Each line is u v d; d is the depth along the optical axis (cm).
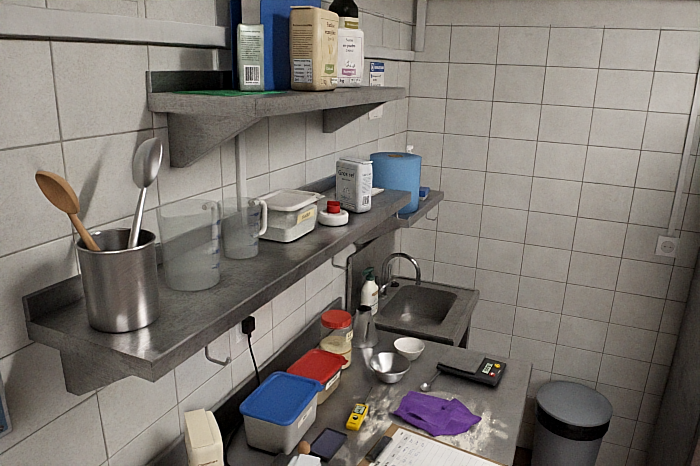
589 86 208.9
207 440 101.7
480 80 225.0
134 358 71.5
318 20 108.9
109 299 75.3
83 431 93.4
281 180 146.1
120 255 73.9
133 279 75.9
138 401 105.7
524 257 237.9
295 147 150.6
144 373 71.6
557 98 214.9
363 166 141.2
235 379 138.6
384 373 154.3
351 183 142.9
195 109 93.0
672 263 213.8
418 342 175.4
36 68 75.7
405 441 132.9
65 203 68.0
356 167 140.9
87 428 94.1
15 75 72.8
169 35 96.9
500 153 229.9
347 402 148.9
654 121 202.9
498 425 140.5
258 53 99.6
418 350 174.2
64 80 80.3
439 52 228.6
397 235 253.2
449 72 229.2
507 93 222.1
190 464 102.2
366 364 168.5
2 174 73.3
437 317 235.6
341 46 133.5
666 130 202.1
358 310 177.4
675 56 194.2
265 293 95.6
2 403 64.8
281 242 119.5
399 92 153.5
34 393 82.9
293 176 152.0
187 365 119.1
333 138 172.8
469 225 244.1
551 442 219.1
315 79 112.1
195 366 121.9
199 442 101.0
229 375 135.7
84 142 85.5
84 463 94.4
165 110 95.7
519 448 263.3
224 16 113.4
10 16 69.0
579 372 241.7
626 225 217.2
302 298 168.6
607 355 234.5
